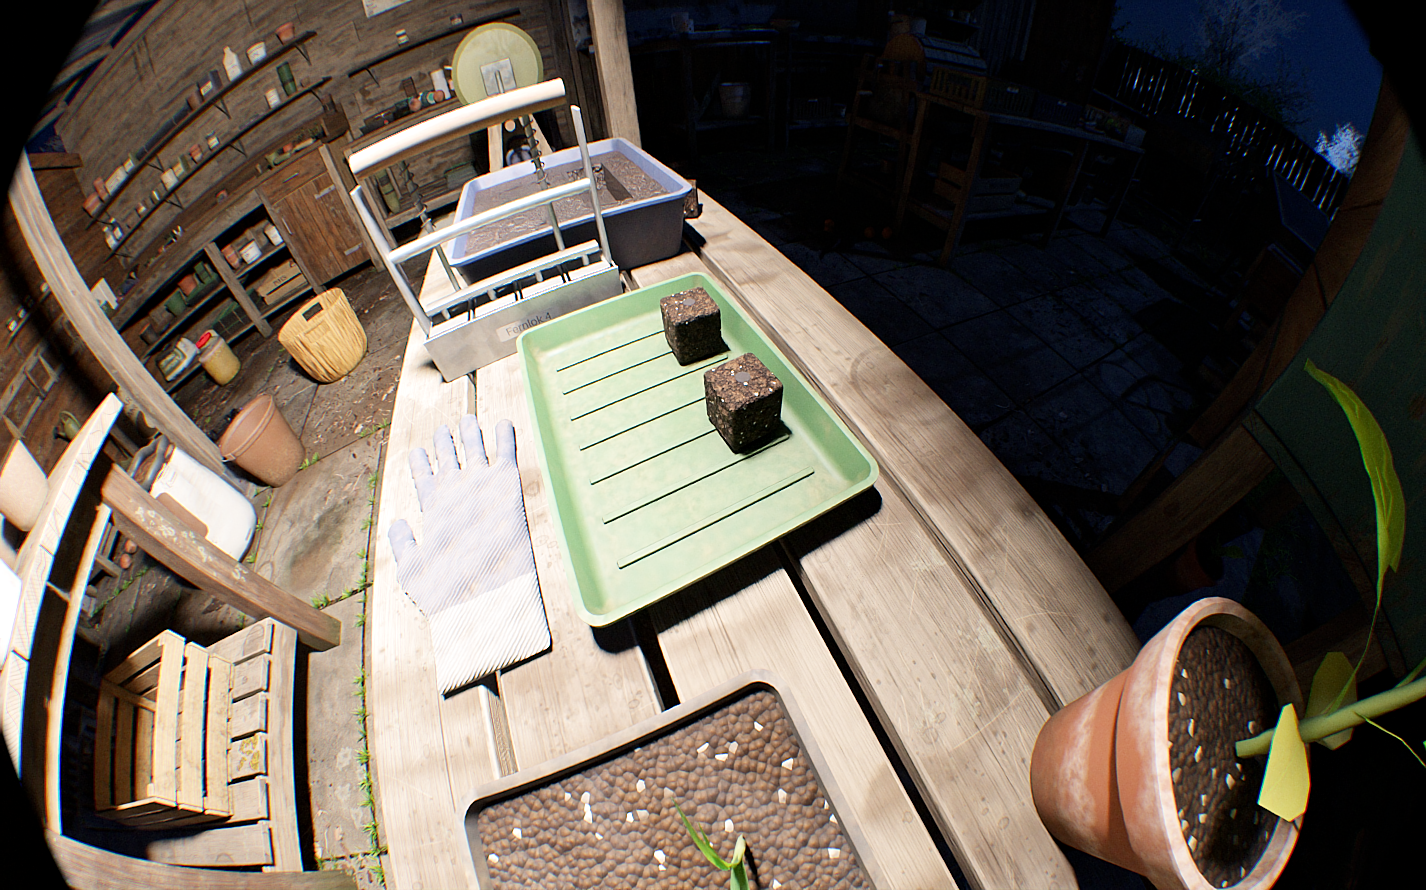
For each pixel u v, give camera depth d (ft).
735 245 1.716
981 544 0.847
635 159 1.934
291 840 1.355
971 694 0.669
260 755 1.436
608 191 2.104
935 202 5.450
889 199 6.221
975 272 5.525
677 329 1.116
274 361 5.497
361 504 3.463
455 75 2.910
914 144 5.007
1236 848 0.184
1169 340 4.681
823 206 6.989
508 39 2.890
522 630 0.746
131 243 3.413
